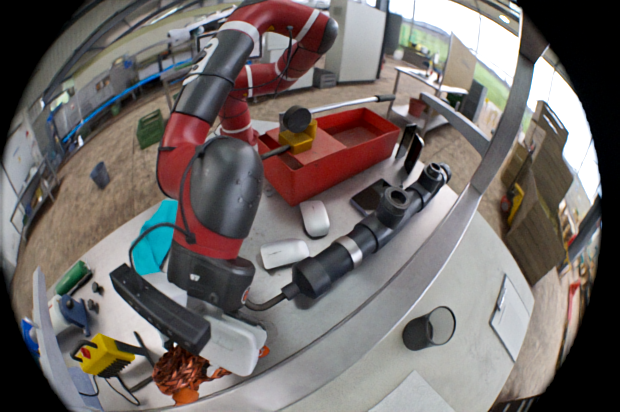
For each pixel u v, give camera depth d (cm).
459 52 141.9
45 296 5.4
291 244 49.2
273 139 55.2
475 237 52.1
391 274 47.6
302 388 13.5
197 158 20.3
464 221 25.1
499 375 20.1
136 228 51.3
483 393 18.7
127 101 400.6
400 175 69.5
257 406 12.0
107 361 17.0
